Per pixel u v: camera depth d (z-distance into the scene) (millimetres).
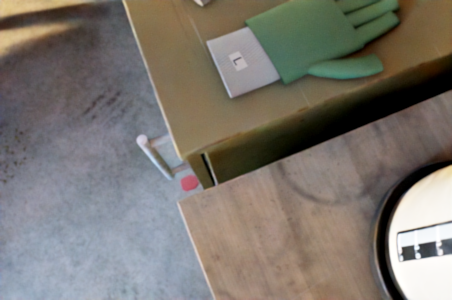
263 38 410
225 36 413
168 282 1191
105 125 1343
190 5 435
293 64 402
